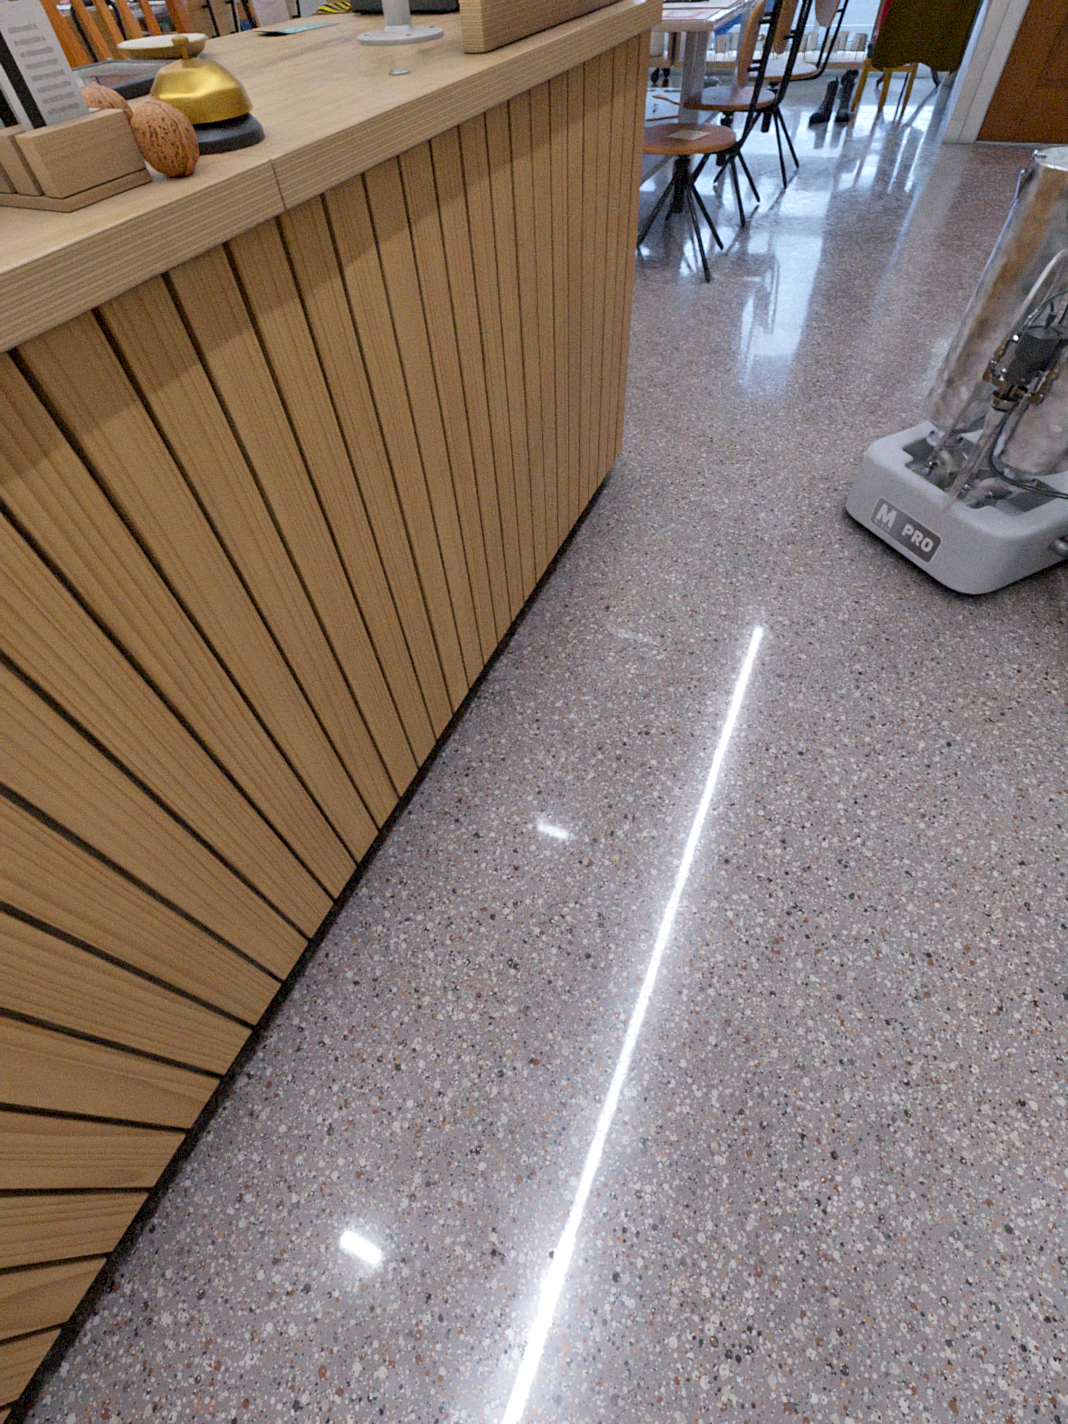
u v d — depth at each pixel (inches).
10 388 15.85
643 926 40.57
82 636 19.47
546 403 46.88
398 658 37.87
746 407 79.23
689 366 86.56
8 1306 24.86
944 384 52.68
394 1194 32.78
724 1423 27.40
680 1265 30.58
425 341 31.01
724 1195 32.12
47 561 18.27
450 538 39.39
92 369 17.47
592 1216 31.86
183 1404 28.52
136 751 22.57
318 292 23.98
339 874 39.16
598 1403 27.93
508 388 40.56
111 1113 26.93
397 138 24.52
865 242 111.68
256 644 26.53
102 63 31.39
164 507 20.74
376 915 41.83
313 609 29.72
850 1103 34.25
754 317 95.08
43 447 16.93
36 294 15.26
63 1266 27.06
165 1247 31.91
